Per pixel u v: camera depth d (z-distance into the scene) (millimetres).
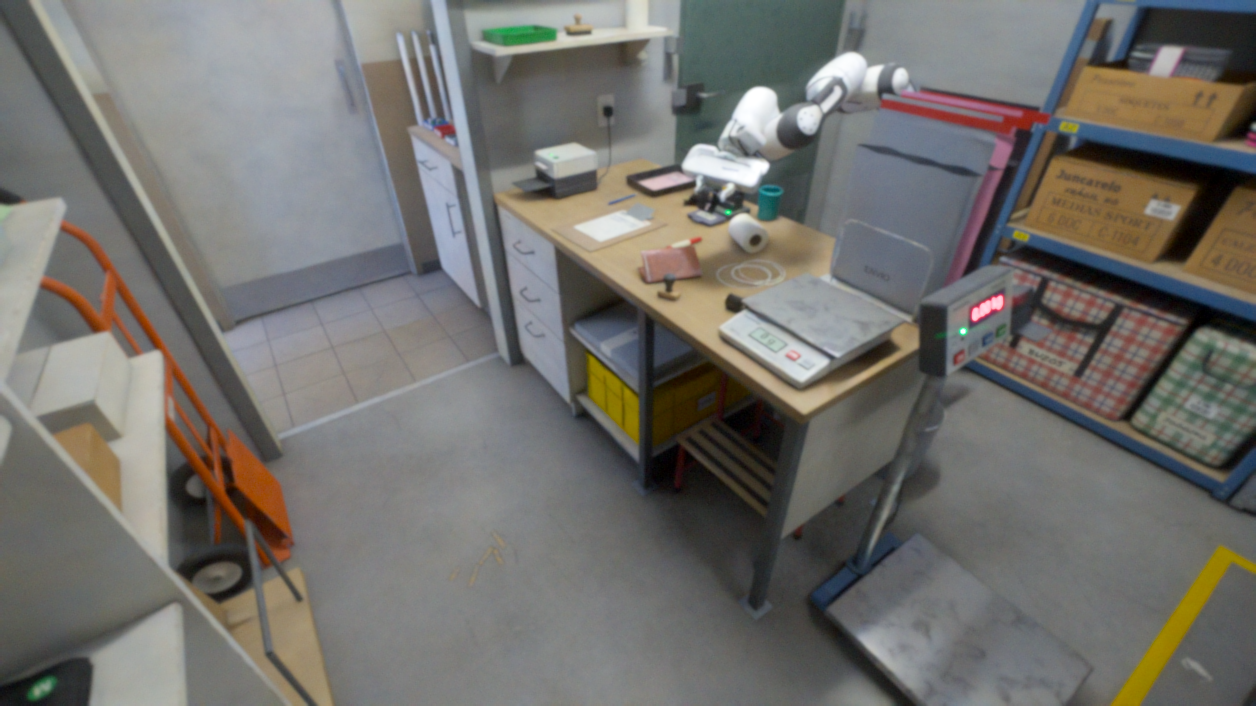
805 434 1180
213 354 1795
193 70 2316
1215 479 1851
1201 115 1603
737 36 2373
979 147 1126
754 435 2111
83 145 1390
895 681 1357
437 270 3306
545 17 1883
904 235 1273
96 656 704
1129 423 2069
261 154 2590
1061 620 1551
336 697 1426
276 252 2826
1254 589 1612
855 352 1193
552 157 1968
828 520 1833
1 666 674
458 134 2011
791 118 1326
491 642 1532
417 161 2785
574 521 1849
